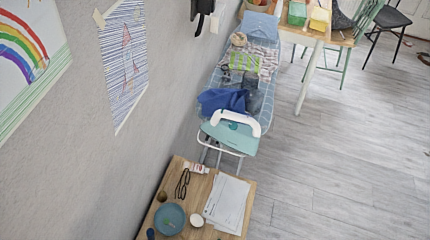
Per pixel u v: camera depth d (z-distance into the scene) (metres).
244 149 1.314
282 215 2.122
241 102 1.435
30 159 0.515
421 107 2.968
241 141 1.303
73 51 0.560
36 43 0.468
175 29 1.079
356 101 2.943
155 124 1.107
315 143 2.562
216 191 1.284
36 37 0.465
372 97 3.001
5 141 0.452
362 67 3.261
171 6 0.989
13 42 0.426
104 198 0.833
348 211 2.181
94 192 0.768
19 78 0.451
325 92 2.989
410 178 2.410
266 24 1.978
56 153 0.581
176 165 1.354
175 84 1.233
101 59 0.659
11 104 0.448
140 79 0.884
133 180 1.019
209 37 1.635
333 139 2.607
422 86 3.183
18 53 0.439
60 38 0.517
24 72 0.458
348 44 2.722
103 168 0.787
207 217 1.207
